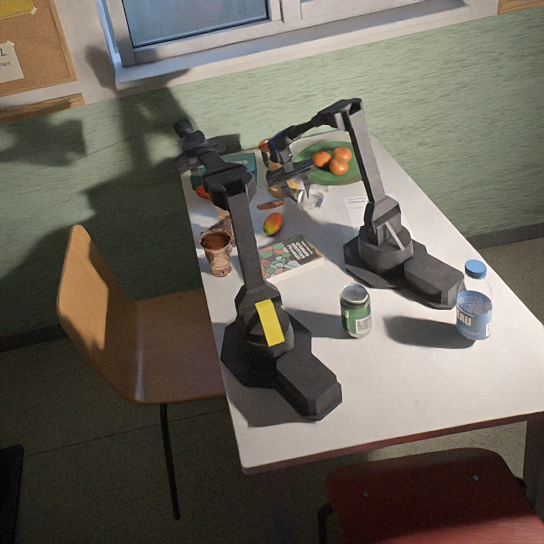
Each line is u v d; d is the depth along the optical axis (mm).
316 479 1789
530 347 1239
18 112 1947
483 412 1139
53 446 2041
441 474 1328
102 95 1974
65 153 2062
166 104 2015
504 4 1953
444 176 2280
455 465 1339
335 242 1603
